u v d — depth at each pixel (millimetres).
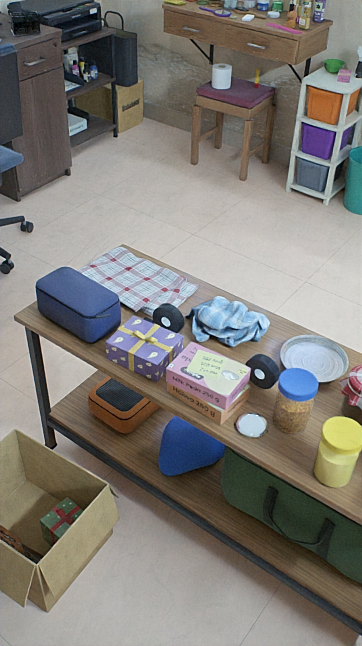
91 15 3424
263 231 3110
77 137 3672
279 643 1619
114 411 1875
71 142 3619
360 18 3010
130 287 1784
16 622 1642
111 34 3494
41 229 3072
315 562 1612
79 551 1626
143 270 1844
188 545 1820
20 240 2994
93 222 3132
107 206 3253
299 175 3326
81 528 1620
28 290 2704
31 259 2879
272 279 2810
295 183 3384
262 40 3007
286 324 1711
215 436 1424
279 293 2734
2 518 1866
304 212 3259
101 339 1646
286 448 1391
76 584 1724
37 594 1621
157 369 1506
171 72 3831
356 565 1504
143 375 1547
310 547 1578
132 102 3896
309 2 3044
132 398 1909
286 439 1410
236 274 2832
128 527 1859
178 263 2885
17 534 1828
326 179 3272
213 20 3108
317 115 3093
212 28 3135
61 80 3127
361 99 3152
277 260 2923
